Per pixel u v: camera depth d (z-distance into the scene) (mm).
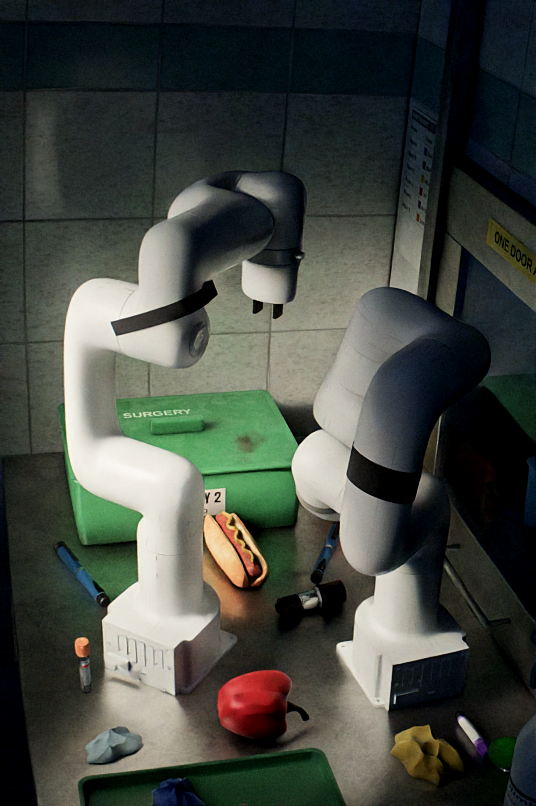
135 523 1602
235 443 1700
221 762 1226
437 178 1623
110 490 1303
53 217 1652
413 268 1834
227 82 1686
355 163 1829
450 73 1566
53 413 1775
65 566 1533
